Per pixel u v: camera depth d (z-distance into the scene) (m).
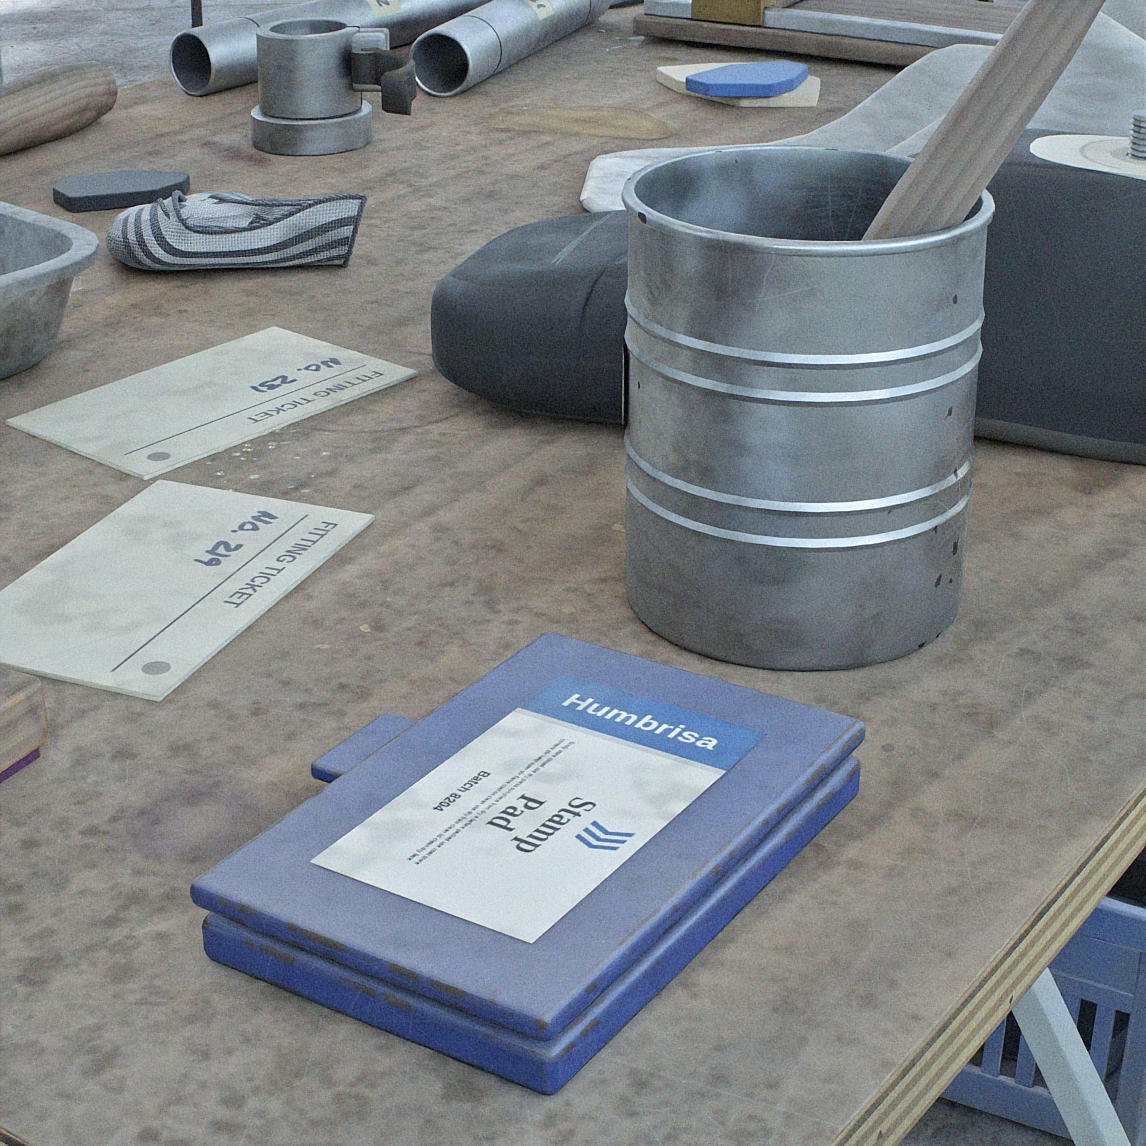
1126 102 0.675
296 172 0.837
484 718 0.425
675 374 0.459
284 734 0.452
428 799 0.398
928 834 0.418
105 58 4.657
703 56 1.020
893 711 0.461
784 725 0.422
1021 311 0.564
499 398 0.601
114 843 0.415
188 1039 0.361
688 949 0.378
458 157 0.854
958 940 0.387
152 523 0.543
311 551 0.528
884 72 0.995
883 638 0.476
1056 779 0.436
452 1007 0.355
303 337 0.664
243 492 0.562
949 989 0.374
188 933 0.389
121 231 0.721
